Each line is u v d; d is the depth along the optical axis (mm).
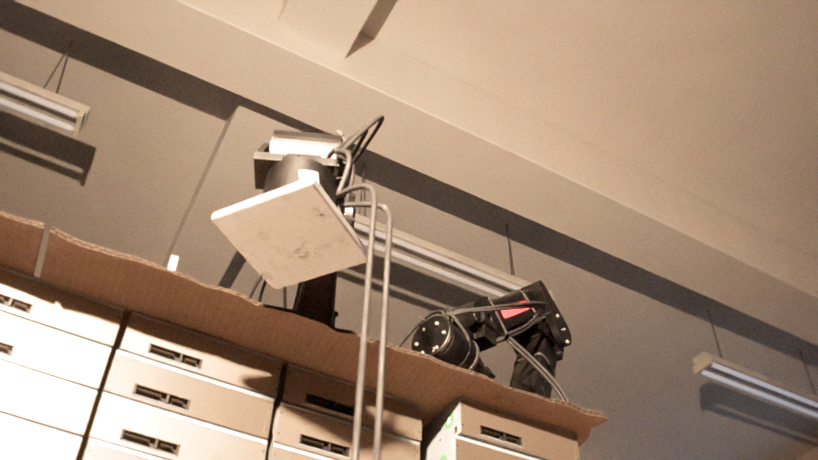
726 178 3742
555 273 4289
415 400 756
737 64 3265
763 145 3583
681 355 4830
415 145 3215
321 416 694
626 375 5004
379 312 4585
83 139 3675
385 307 513
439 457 728
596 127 3543
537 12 3125
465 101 3289
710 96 3393
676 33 3169
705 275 3757
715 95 3388
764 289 3824
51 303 629
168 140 3669
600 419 772
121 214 4045
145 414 611
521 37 3213
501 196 3411
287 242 604
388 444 711
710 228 3705
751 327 4607
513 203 3440
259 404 669
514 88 3402
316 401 704
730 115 3464
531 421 770
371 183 3838
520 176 3323
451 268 3624
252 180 3519
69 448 566
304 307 1053
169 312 666
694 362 4151
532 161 3263
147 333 657
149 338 655
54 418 573
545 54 3269
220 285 4448
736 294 3857
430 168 3305
